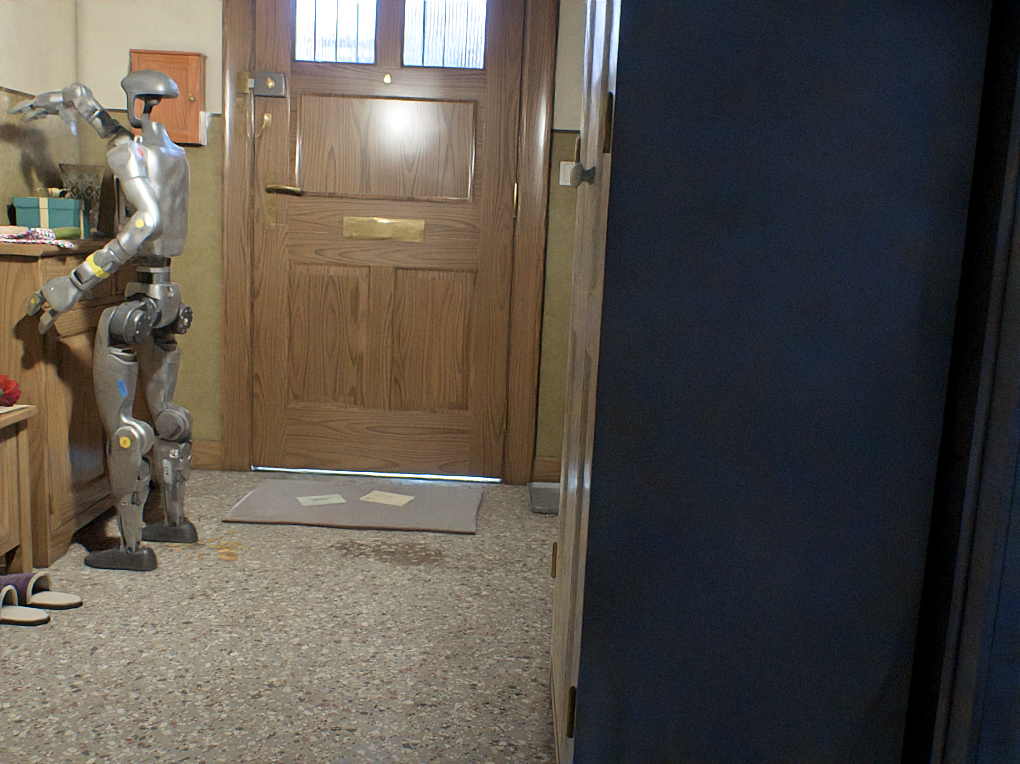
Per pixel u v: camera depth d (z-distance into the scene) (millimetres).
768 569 1330
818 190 1249
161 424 2769
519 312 3554
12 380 2382
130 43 3433
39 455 2548
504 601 2526
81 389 2755
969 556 1213
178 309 2699
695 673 1356
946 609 1307
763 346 1281
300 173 3497
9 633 2192
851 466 1306
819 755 1374
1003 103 1217
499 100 3452
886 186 1247
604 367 1288
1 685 1954
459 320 3582
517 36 3417
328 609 2418
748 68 1225
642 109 1235
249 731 1829
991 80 1252
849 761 1375
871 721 1365
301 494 3383
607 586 1336
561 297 3562
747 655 1351
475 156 3485
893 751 1372
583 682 1359
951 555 1301
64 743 1755
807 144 1239
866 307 1272
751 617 1342
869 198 1250
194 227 3534
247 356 3594
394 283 3563
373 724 1878
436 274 3560
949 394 1331
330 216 3524
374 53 3441
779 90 1229
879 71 1224
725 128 1237
